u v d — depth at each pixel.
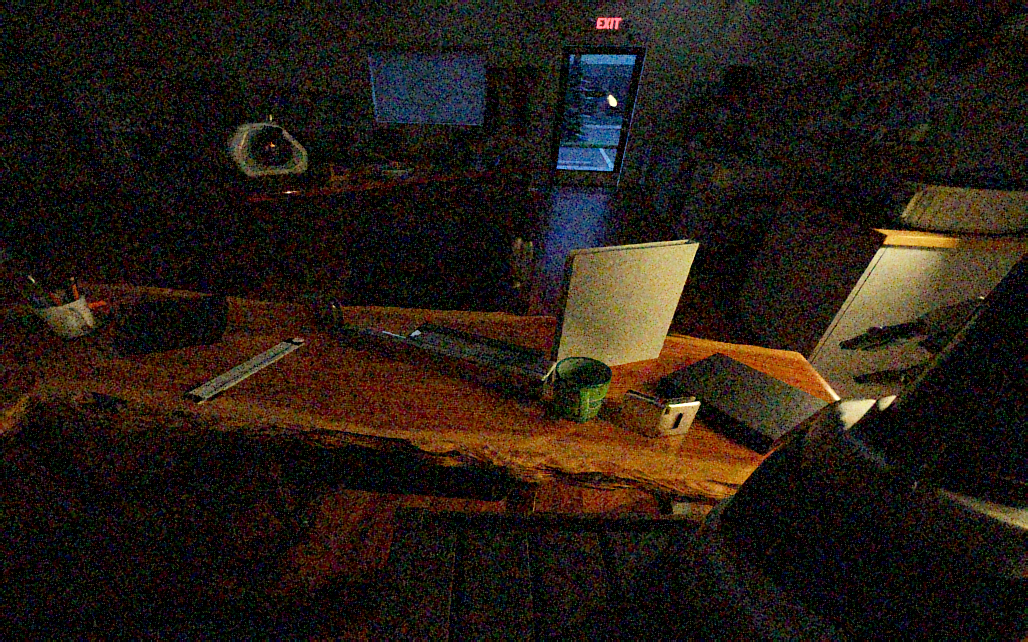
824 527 0.244
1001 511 0.188
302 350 0.909
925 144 2.003
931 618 0.210
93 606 1.043
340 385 0.802
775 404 0.720
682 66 5.381
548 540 0.442
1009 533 0.184
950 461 0.199
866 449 0.221
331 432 0.698
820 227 1.752
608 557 0.435
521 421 0.723
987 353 0.191
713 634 0.315
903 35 2.204
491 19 5.368
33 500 1.307
